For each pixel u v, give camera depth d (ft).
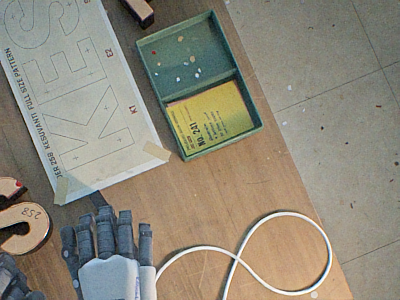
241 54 3.388
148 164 3.330
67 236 2.519
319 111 6.043
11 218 3.192
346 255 5.949
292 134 6.027
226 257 3.314
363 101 6.050
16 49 3.370
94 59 3.367
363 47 6.086
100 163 3.329
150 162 3.331
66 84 3.358
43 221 3.191
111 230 2.486
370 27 6.099
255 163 3.348
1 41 3.373
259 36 6.092
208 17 3.381
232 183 3.340
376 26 6.100
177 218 3.327
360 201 5.984
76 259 2.507
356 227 5.967
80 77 3.360
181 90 3.294
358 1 6.117
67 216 3.327
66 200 3.316
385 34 6.095
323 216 5.974
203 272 3.308
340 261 5.945
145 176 3.342
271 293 3.301
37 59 3.367
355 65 6.074
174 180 3.341
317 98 6.051
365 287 5.929
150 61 3.371
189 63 3.371
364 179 5.999
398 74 6.068
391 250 5.953
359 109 6.045
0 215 3.193
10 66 3.364
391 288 5.929
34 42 3.373
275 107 6.045
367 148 6.019
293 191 3.338
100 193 3.132
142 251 2.437
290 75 6.066
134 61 3.384
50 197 3.334
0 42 3.373
